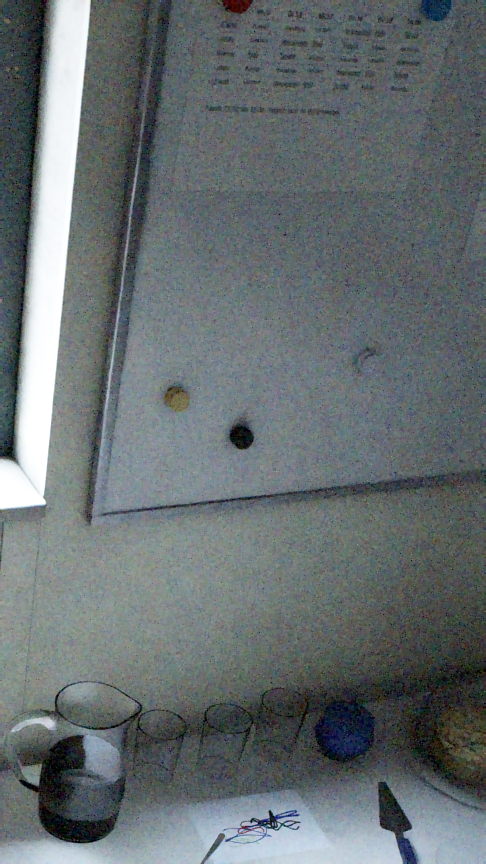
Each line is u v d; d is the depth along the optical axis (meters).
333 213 1.379
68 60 1.214
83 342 1.388
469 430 1.685
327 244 1.403
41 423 1.469
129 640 1.735
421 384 1.597
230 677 1.870
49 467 1.486
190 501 1.584
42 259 1.370
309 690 1.963
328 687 1.976
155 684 1.817
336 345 1.504
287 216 1.360
